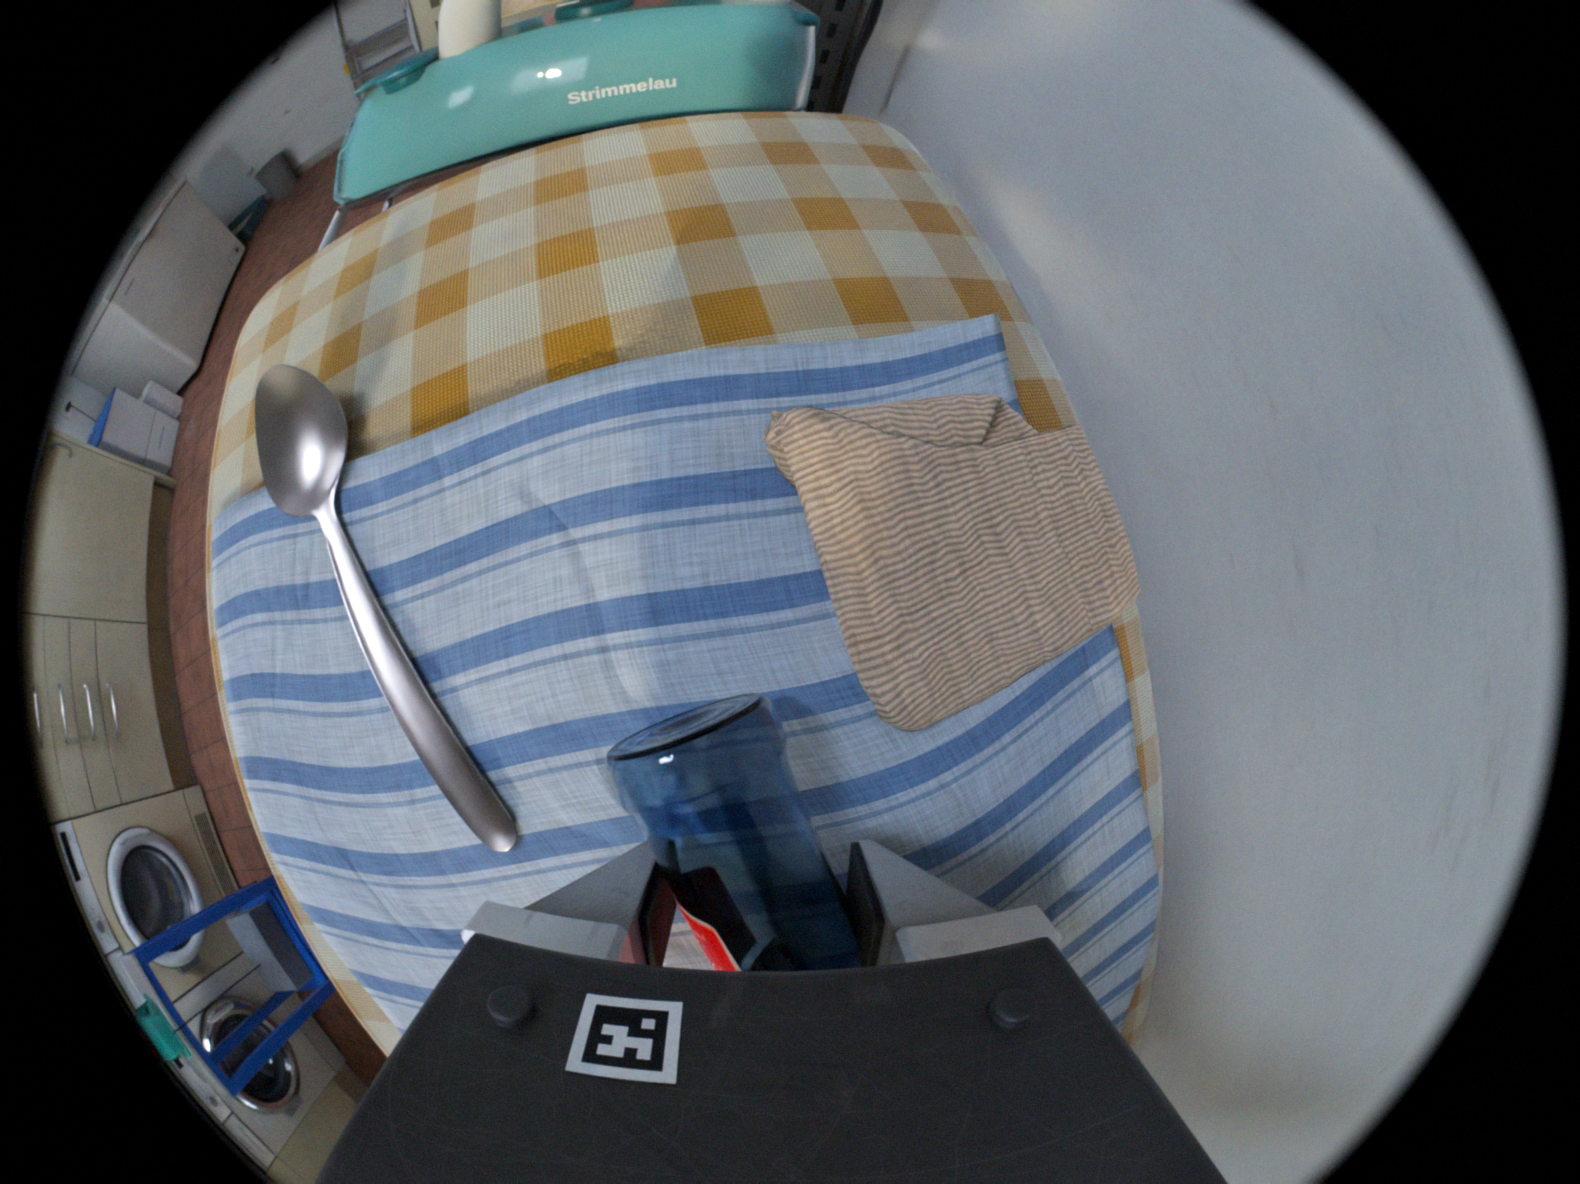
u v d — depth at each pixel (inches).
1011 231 9.17
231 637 3.43
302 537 3.81
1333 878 4.37
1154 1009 10.07
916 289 5.51
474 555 4.33
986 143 7.82
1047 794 5.39
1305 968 4.35
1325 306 2.89
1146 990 5.90
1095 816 5.52
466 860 4.13
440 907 3.99
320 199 28.40
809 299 5.21
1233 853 7.68
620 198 4.82
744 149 5.21
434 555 4.23
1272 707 6.59
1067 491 5.30
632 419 4.68
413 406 4.26
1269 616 6.43
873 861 3.93
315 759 3.76
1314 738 5.44
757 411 4.93
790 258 5.20
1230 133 2.23
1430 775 2.27
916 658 4.75
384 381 4.16
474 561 4.32
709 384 4.85
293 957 21.21
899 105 9.38
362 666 4.00
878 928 3.18
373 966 3.59
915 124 9.47
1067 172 6.41
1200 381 6.43
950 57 6.21
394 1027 3.56
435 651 4.21
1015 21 3.62
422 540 4.20
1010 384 5.58
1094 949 5.52
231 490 3.50
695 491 4.78
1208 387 6.30
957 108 7.65
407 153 3.72
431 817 4.08
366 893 3.75
